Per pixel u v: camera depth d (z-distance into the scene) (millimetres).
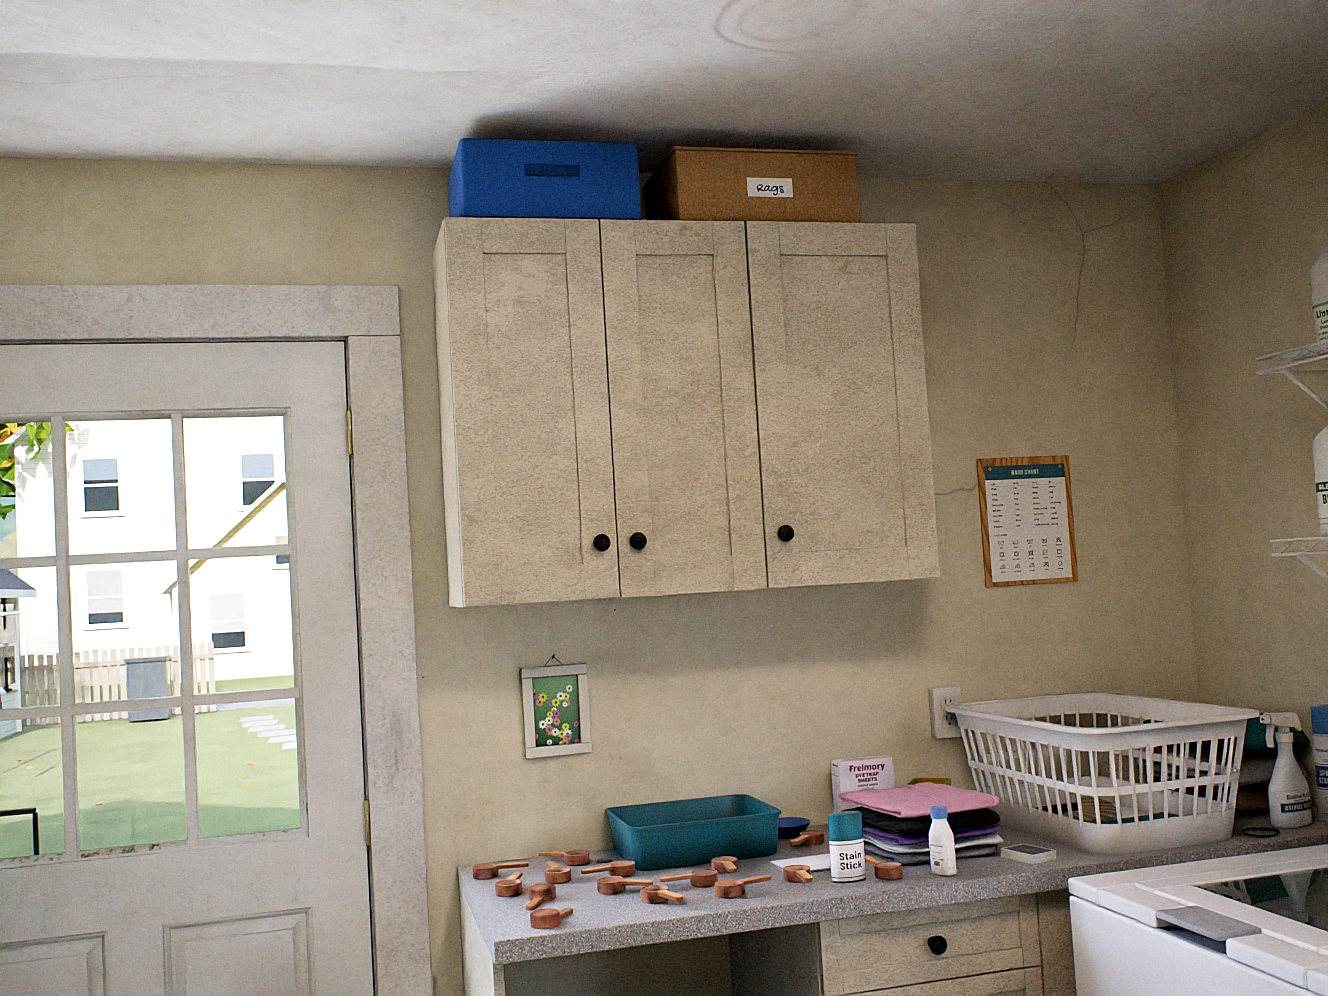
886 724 3024
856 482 2706
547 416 2550
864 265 2743
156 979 2593
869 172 3065
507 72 2337
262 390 2719
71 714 2591
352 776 2714
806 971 2415
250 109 2442
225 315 2693
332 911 2686
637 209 2629
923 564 2723
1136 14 2243
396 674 2733
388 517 2750
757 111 2611
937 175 3121
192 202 2709
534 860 2761
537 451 2540
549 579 2522
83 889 2570
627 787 2859
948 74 2471
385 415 2762
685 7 2111
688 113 2599
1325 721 2692
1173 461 3266
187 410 2683
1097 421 3218
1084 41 2349
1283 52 2459
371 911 2705
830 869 2519
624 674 2874
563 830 2818
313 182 2774
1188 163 3143
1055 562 3156
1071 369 3209
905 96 2575
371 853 2712
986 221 3177
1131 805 2927
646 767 2873
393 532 2750
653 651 2894
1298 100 2735
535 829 2803
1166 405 3271
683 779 2893
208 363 2695
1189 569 3250
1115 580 3202
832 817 2417
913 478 2731
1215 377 3125
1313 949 1865
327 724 2708
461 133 2638
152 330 2655
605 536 2524
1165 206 3279
